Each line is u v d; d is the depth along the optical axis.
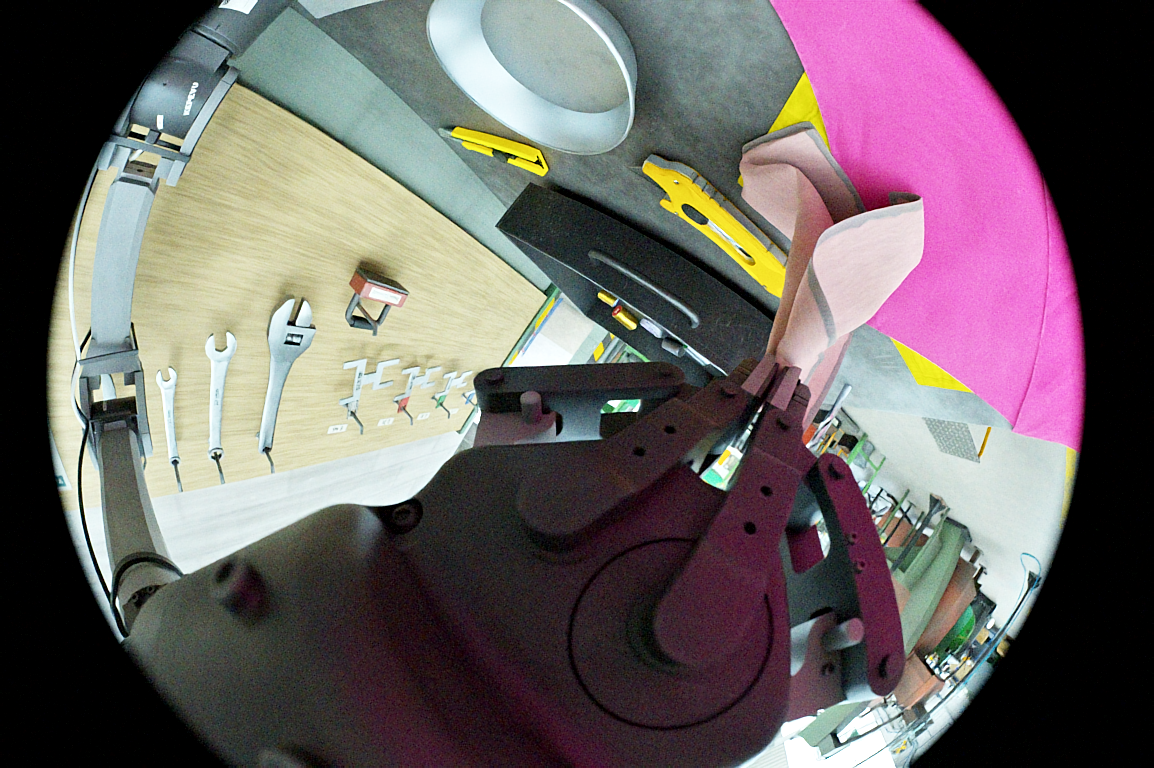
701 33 0.054
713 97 0.088
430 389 0.752
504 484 0.052
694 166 0.152
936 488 1.118
